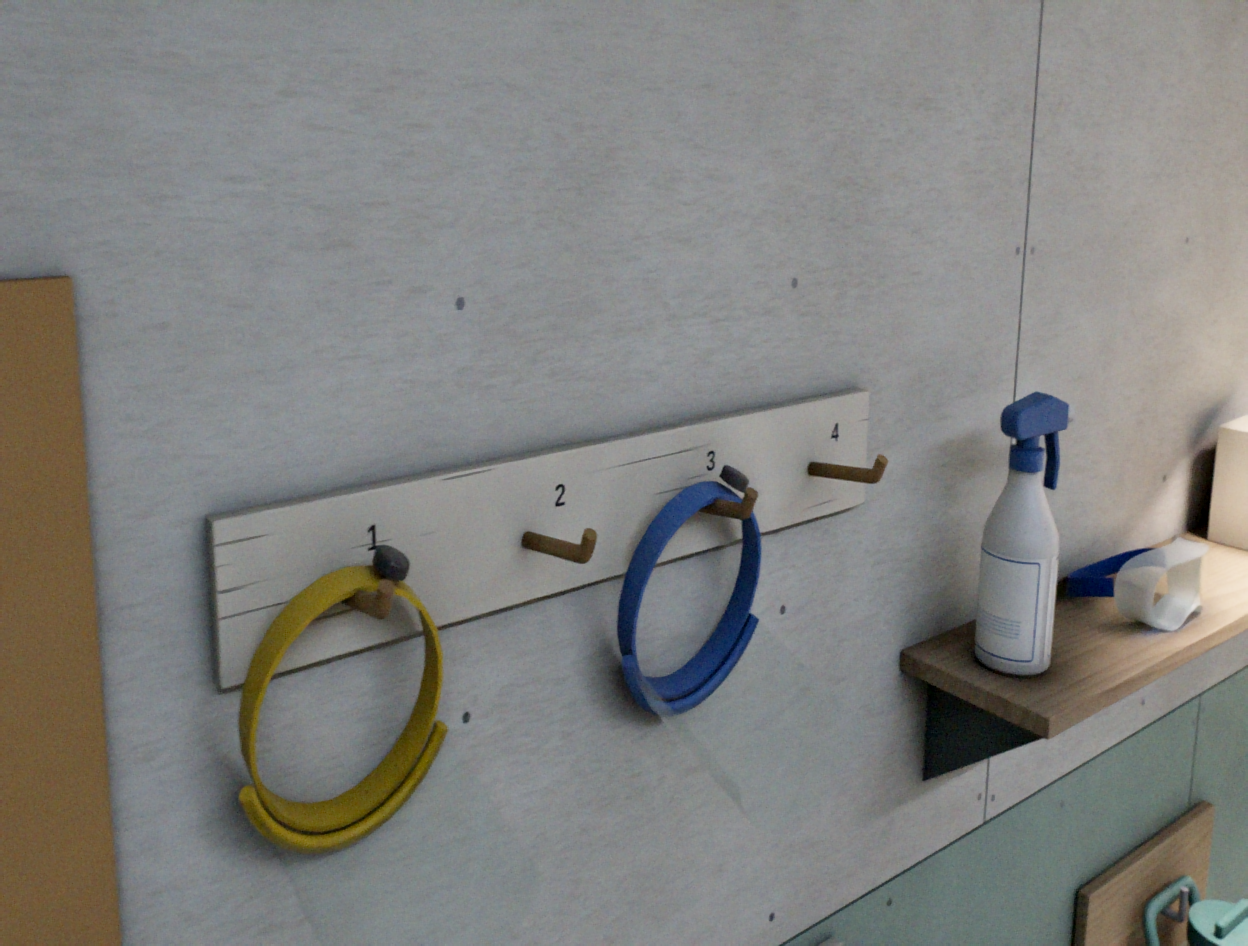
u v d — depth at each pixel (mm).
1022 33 1340
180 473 811
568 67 961
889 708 1371
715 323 1106
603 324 1023
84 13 731
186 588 825
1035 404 1269
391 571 849
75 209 744
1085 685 1284
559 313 992
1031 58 1358
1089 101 1446
